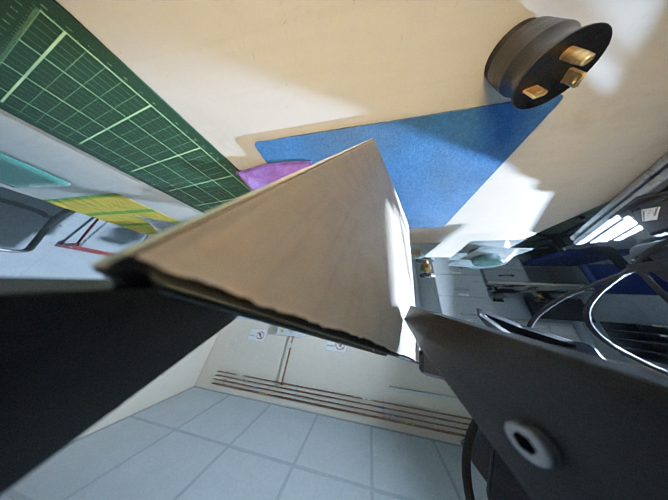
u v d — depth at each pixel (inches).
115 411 54.65
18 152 9.53
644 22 4.03
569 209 11.00
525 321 70.06
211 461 44.03
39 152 9.42
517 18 4.10
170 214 15.81
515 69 3.84
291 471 42.94
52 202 14.99
